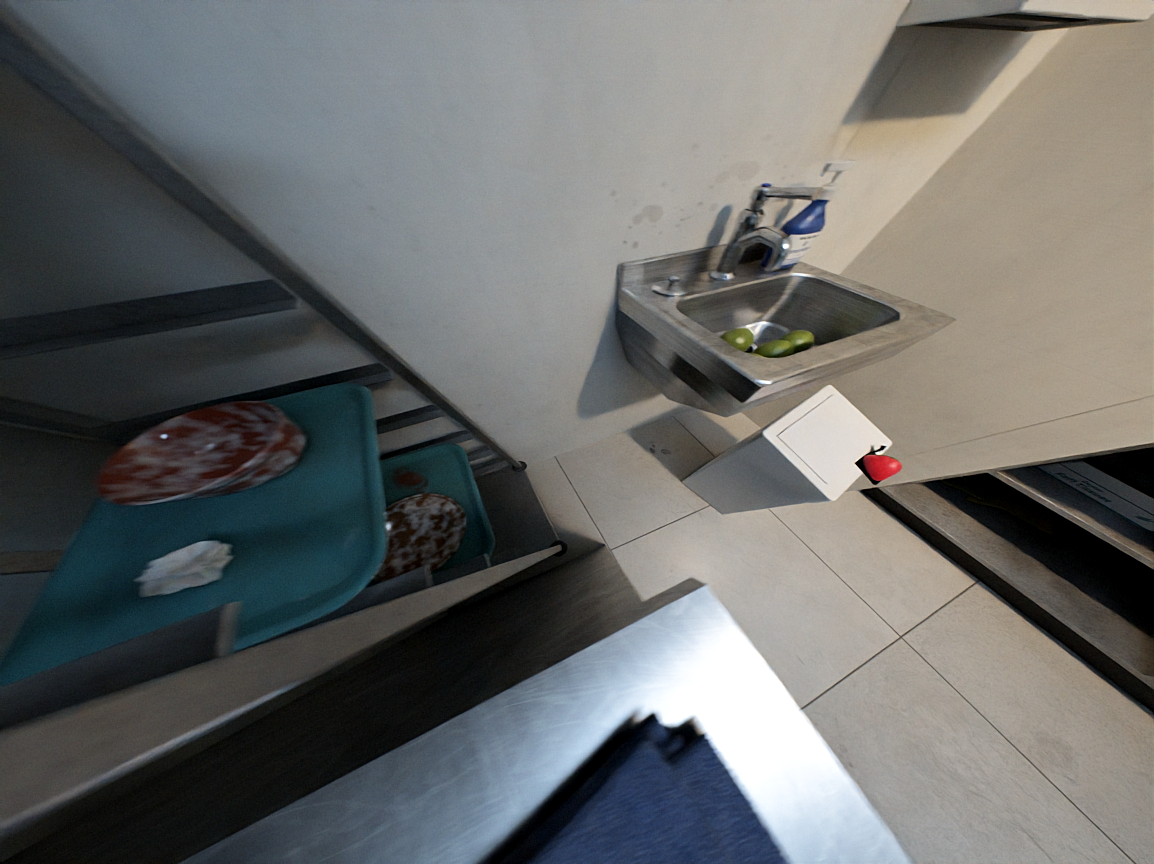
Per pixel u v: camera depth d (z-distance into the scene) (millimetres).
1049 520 842
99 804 247
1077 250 436
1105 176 392
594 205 336
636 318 463
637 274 443
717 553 919
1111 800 594
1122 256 409
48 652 188
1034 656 744
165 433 253
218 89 182
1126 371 451
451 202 281
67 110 146
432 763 115
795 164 390
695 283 468
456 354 464
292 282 248
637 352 553
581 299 461
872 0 266
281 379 384
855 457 581
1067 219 430
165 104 180
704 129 309
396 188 257
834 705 691
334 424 322
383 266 309
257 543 237
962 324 577
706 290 451
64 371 284
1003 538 818
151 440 247
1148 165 367
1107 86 364
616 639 141
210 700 74
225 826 114
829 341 508
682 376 435
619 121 275
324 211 252
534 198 306
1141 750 638
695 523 983
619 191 333
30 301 233
